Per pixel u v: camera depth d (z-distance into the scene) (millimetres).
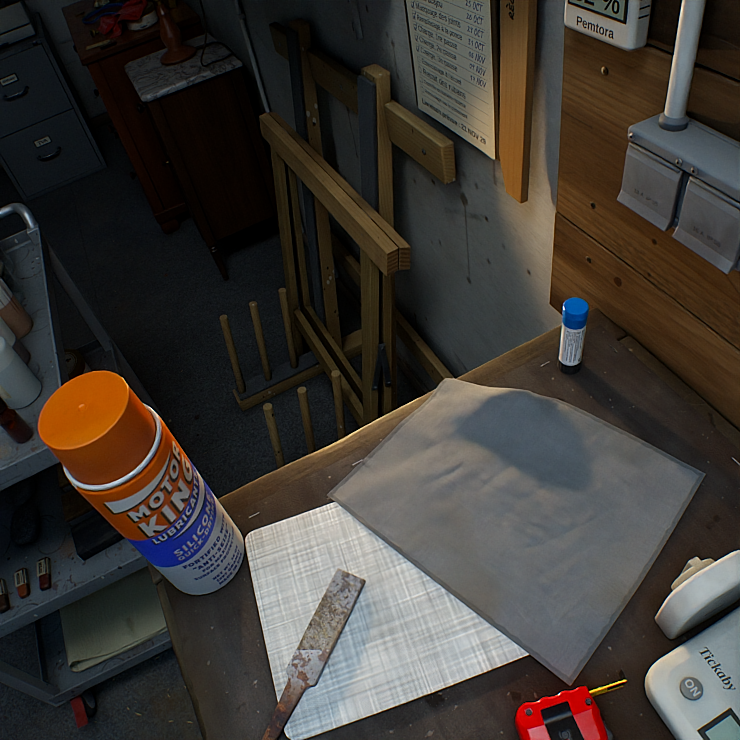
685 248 574
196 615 565
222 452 1794
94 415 417
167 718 1315
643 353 685
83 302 1378
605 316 732
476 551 559
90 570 1092
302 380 1916
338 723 480
